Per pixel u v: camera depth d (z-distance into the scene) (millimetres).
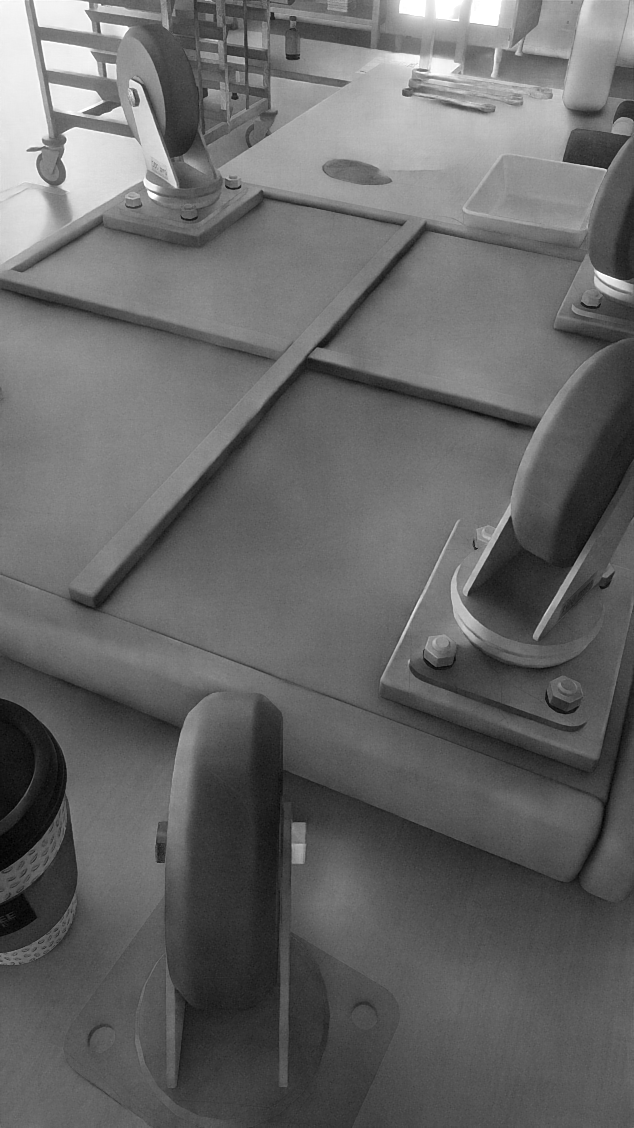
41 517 447
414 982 322
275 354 567
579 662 366
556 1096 296
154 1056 282
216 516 452
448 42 5140
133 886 346
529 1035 310
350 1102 289
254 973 237
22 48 4702
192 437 504
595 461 308
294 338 594
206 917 229
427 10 3102
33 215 3038
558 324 611
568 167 878
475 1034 310
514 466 494
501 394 531
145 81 680
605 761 349
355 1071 296
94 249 688
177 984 245
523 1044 308
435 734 356
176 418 517
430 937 335
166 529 443
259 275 664
